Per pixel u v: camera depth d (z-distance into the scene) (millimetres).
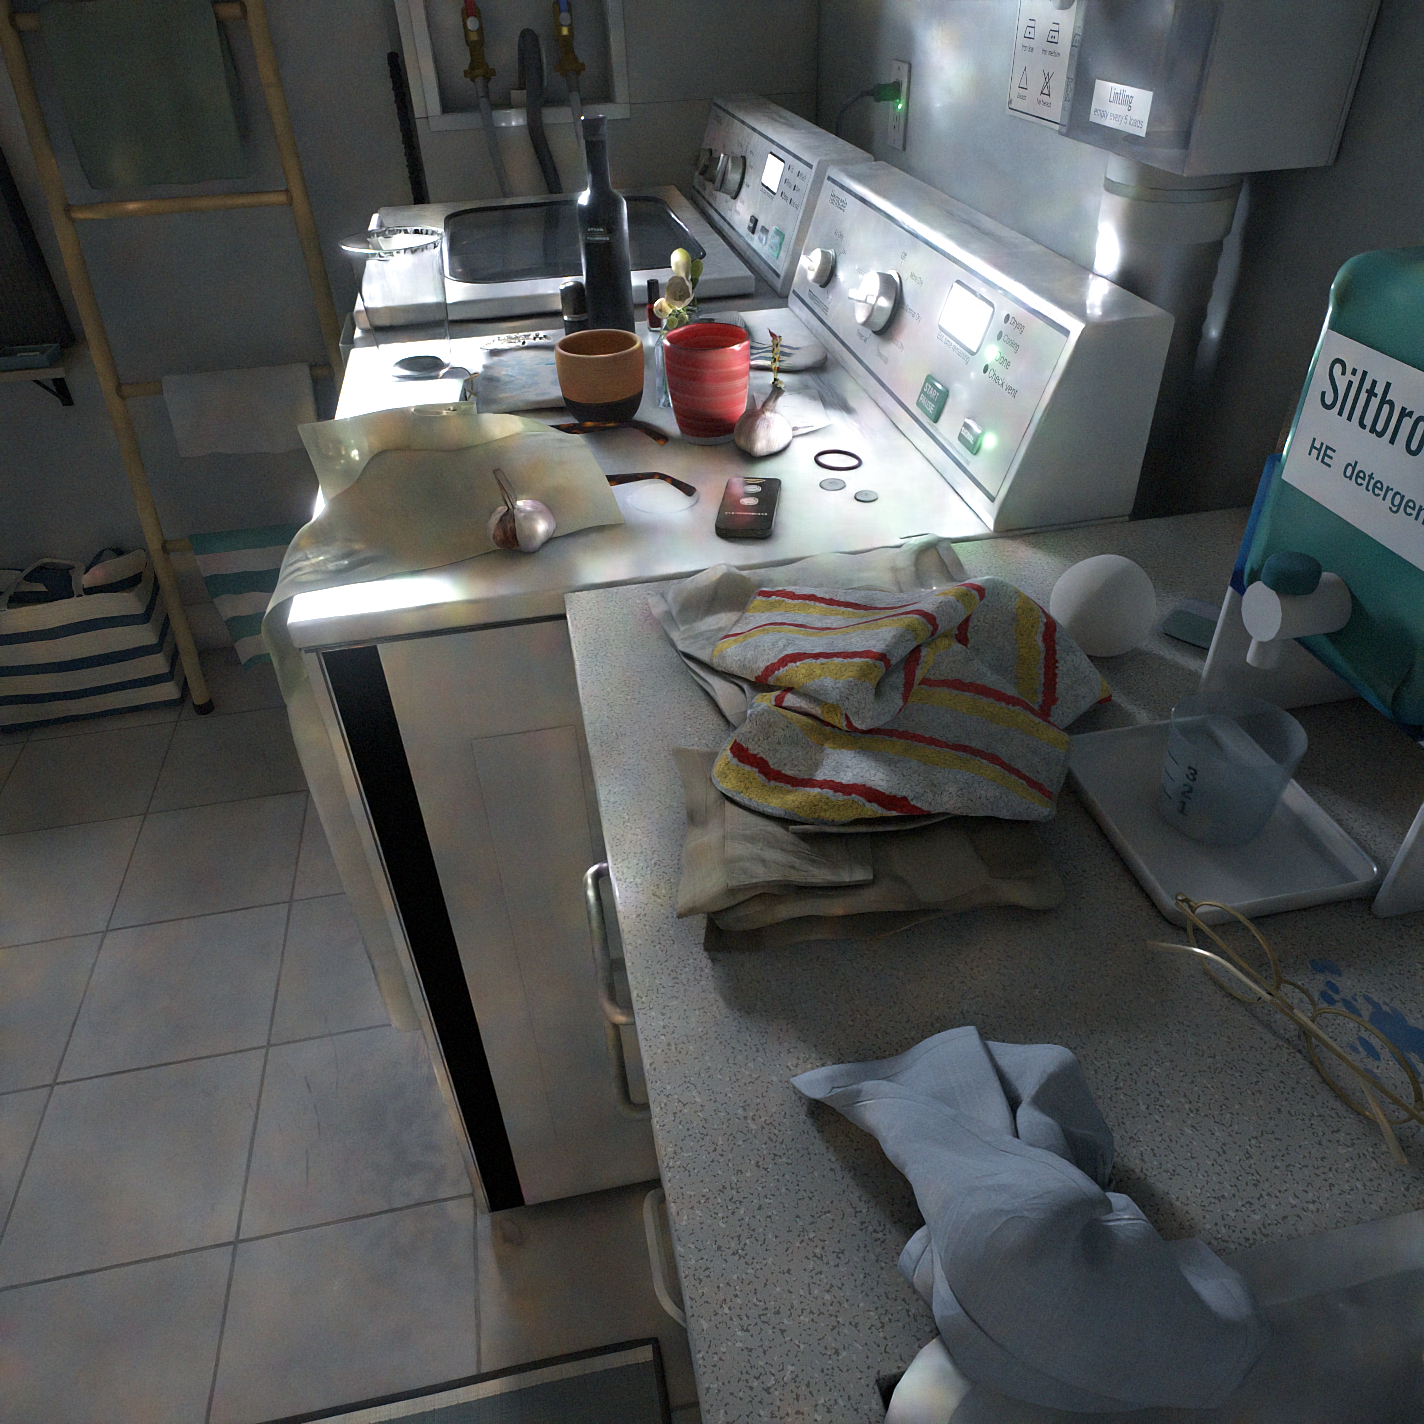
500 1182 1316
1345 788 625
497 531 874
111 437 2199
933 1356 383
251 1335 1272
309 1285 1317
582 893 1046
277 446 2096
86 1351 1264
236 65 1873
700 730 691
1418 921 542
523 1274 1319
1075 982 519
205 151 1891
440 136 1920
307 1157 1456
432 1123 1491
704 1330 397
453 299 1408
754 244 1586
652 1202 966
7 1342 1275
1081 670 668
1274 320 897
